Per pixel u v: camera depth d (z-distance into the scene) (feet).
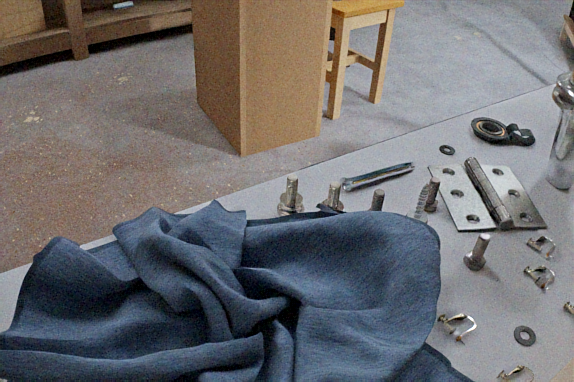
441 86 6.669
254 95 4.709
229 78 4.758
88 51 6.960
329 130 5.581
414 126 5.746
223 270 0.837
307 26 4.531
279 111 4.982
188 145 5.228
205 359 0.698
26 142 5.181
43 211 4.298
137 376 0.673
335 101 5.606
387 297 0.866
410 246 0.880
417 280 0.828
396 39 8.026
